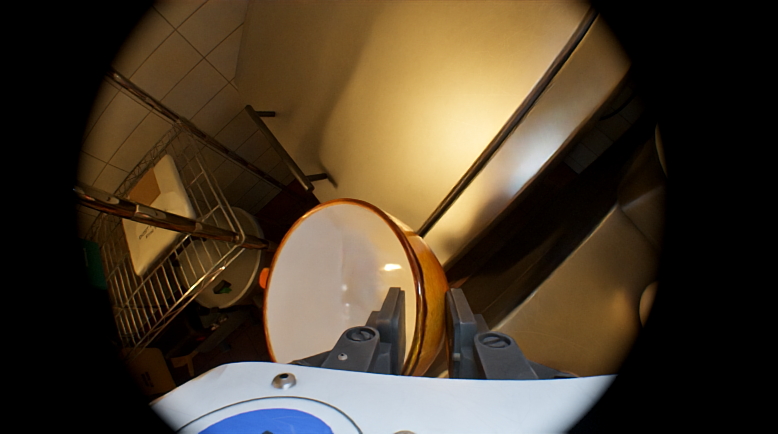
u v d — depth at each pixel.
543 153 0.191
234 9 0.572
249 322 1.227
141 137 0.636
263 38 0.408
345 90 0.309
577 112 0.169
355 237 0.181
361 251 0.189
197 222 0.395
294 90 0.378
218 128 0.784
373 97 0.283
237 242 0.483
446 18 0.211
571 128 0.174
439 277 0.120
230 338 1.227
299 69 0.360
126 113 0.566
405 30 0.239
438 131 0.241
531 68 0.178
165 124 0.661
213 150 0.828
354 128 0.313
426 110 0.245
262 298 0.844
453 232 0.260
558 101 0.176
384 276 0.184
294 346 0.150
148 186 0.578
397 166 0.282
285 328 0.154
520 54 0.181
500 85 0.196
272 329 0.147
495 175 0.220
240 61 0.491
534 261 0.320
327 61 0.319
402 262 0.177
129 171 0.673
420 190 0.269
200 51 0.593
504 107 0.198
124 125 0.581
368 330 0.085
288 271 0.165
